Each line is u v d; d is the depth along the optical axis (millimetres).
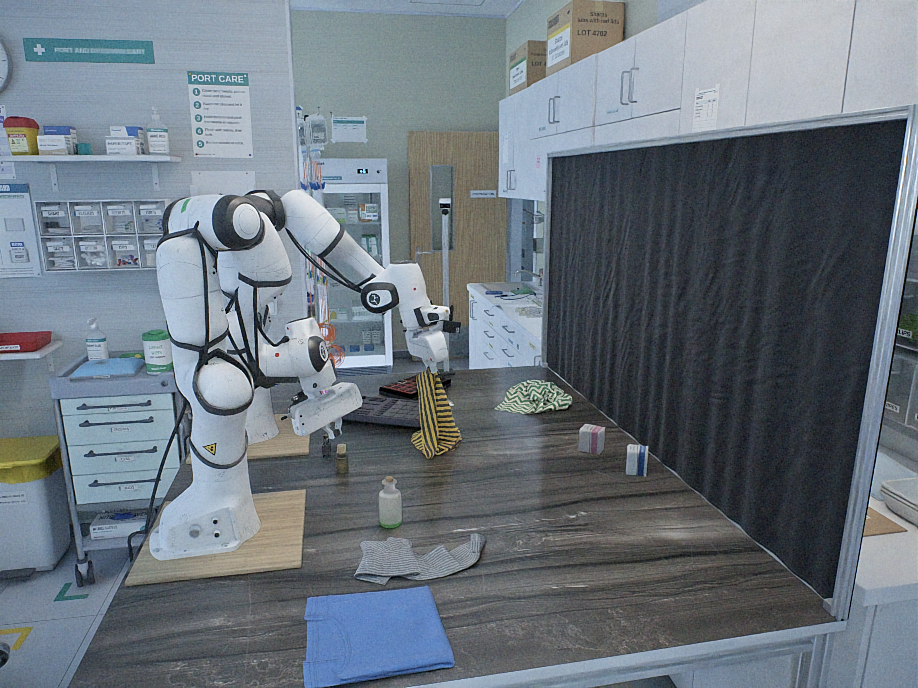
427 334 1736
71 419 2543
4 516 2725
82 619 2528
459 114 5862
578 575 1255
